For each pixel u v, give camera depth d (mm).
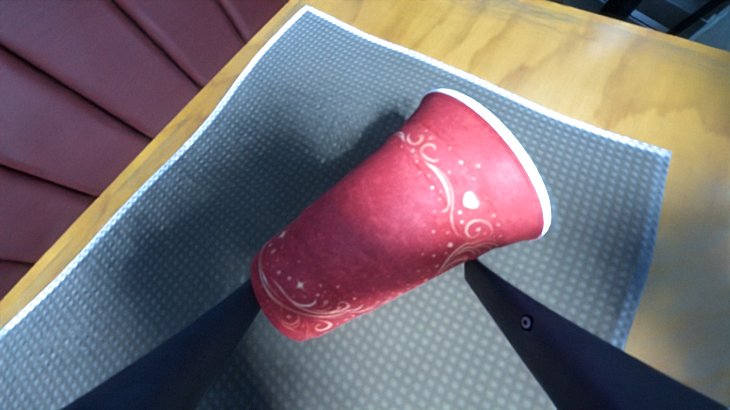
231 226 164
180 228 167
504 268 136
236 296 96
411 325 133
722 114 153
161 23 442
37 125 377
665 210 139
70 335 151
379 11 220
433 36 203
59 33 355
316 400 126
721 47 1001
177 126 202
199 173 180
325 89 193
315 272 94
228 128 191
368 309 102
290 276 96
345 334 135
